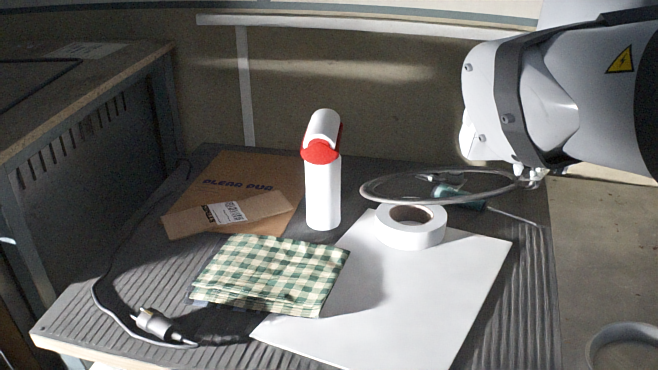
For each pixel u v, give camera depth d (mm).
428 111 1140
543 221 1006
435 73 1088
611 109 278
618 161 302
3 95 909
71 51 1112
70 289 854
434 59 1071
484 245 942
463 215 1027
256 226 996
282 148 1271
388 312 809
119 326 787
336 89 1156
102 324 789
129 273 892
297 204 1056
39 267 846
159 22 1145
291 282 858
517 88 341
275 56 1140
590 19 428
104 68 1002
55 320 792
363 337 767
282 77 1166
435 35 1024
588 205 1049
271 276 874
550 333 764
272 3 1071
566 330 767
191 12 1117
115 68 999
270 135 1257
